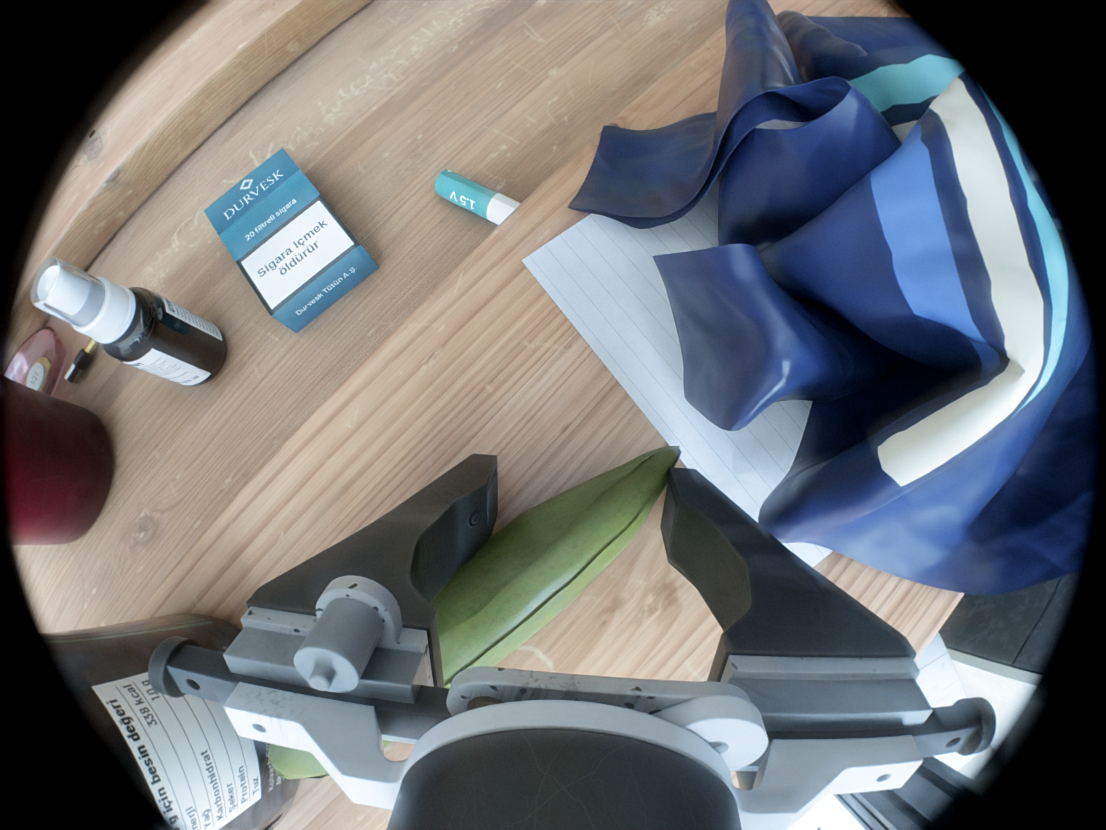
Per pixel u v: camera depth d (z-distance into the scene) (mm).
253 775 137
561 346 193
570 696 72
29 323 248
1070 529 132
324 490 189
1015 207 91
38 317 252
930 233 97
